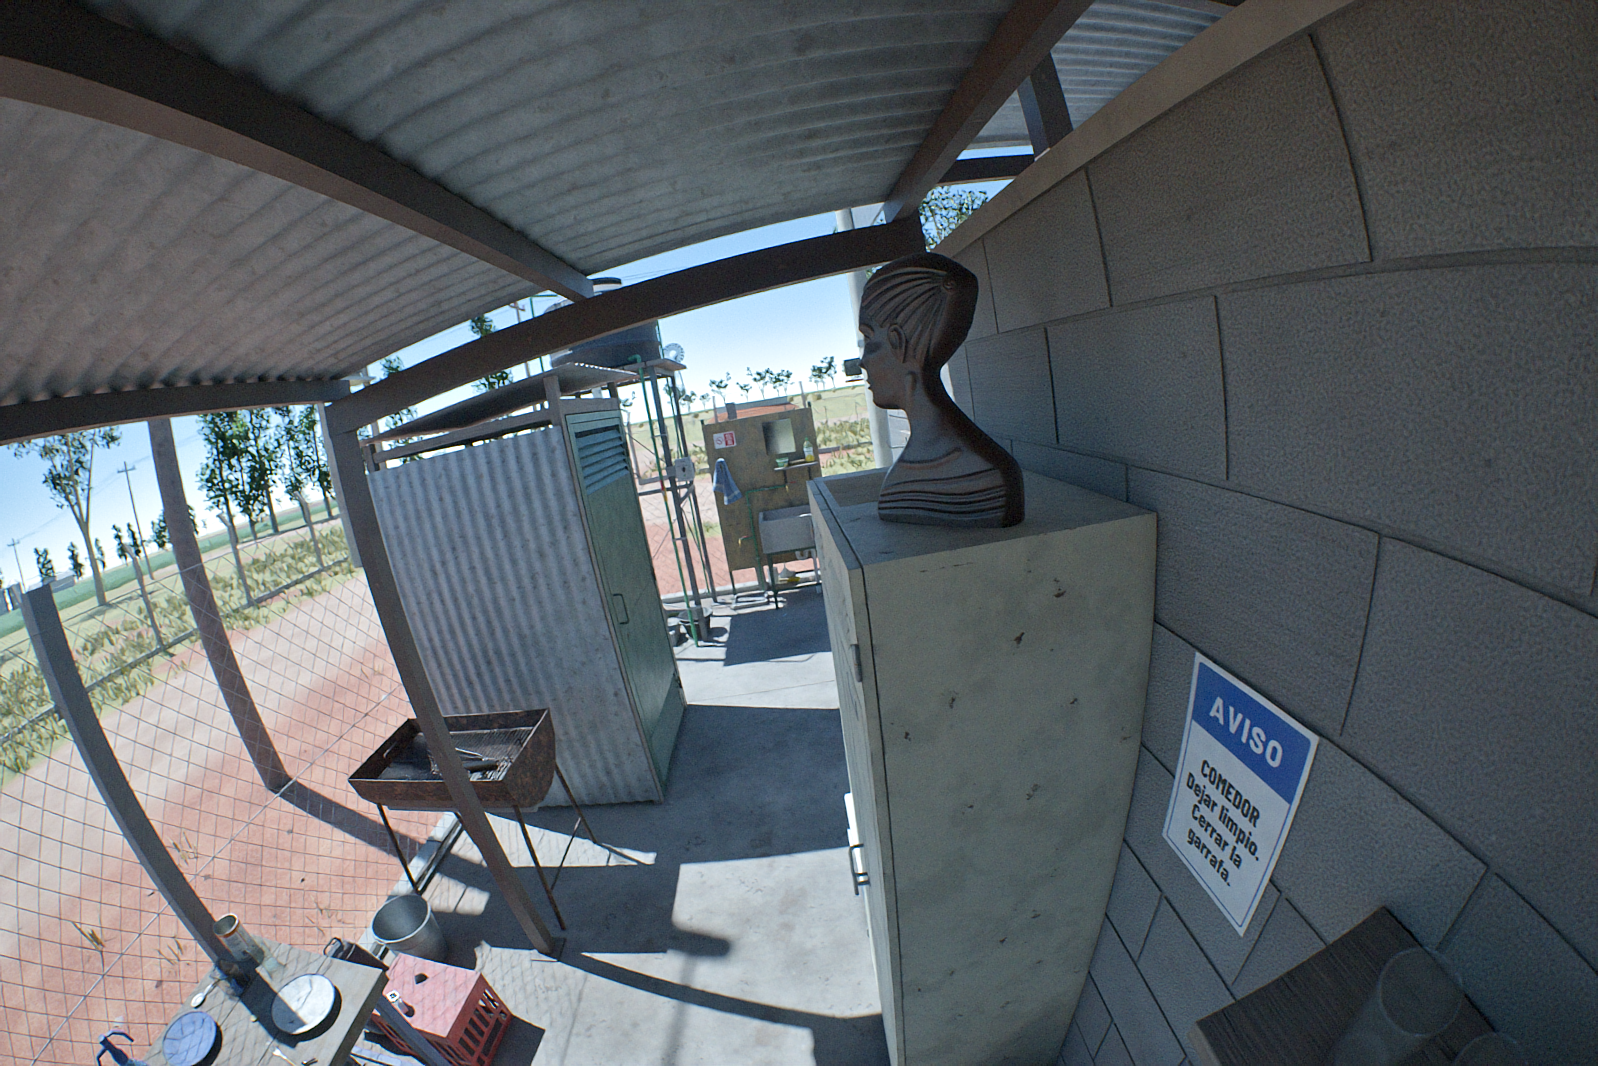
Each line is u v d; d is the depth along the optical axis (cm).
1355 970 20.7
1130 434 65.6
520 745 222.6
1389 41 13.6
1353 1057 14.5
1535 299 11.2
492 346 135.1
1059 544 62.9
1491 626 18.1
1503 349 14.9
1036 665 66.6
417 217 59.6
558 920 200.5
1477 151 11.4
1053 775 70.8
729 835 254.5
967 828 72.6
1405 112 15.7
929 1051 89.1
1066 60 128.1
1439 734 22.2
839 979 166.9
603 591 260.4
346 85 35.7
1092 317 68.9
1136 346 60.0
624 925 203.7
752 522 569.9
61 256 27.5
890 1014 97.3
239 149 29.5
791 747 320.6
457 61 41.2
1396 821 25.2
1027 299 86.1
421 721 160.7
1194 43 31.5
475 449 240.4
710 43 51.1
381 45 33.6
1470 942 13.3
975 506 69.2
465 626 260.4
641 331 451.3
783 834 250.0
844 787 277.0
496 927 202.2
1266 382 39.8
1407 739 25.5
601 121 63.8
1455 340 18.8
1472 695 19.4
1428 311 20.5
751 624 516.6
